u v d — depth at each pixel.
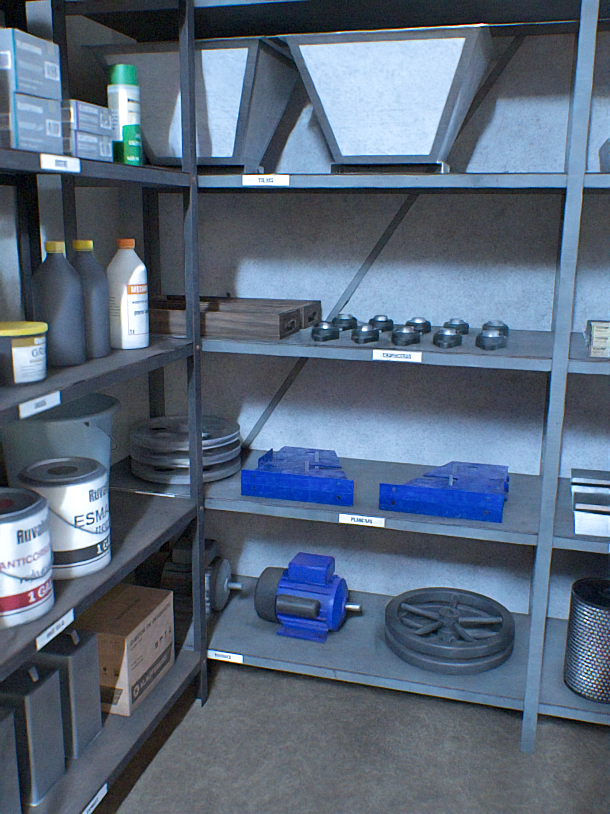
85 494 1.536
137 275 1.728
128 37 2.286
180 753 1.915
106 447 1.809
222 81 1.857
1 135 1.265
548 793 1.795
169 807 1.740
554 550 2.273
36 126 1.306
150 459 2.110
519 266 2.131
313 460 2.222
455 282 2.186
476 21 1.975
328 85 1.800
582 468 2.202
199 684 2.121
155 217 2.367
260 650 2.108
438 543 2.364
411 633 2.040
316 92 1.817
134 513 1.901
